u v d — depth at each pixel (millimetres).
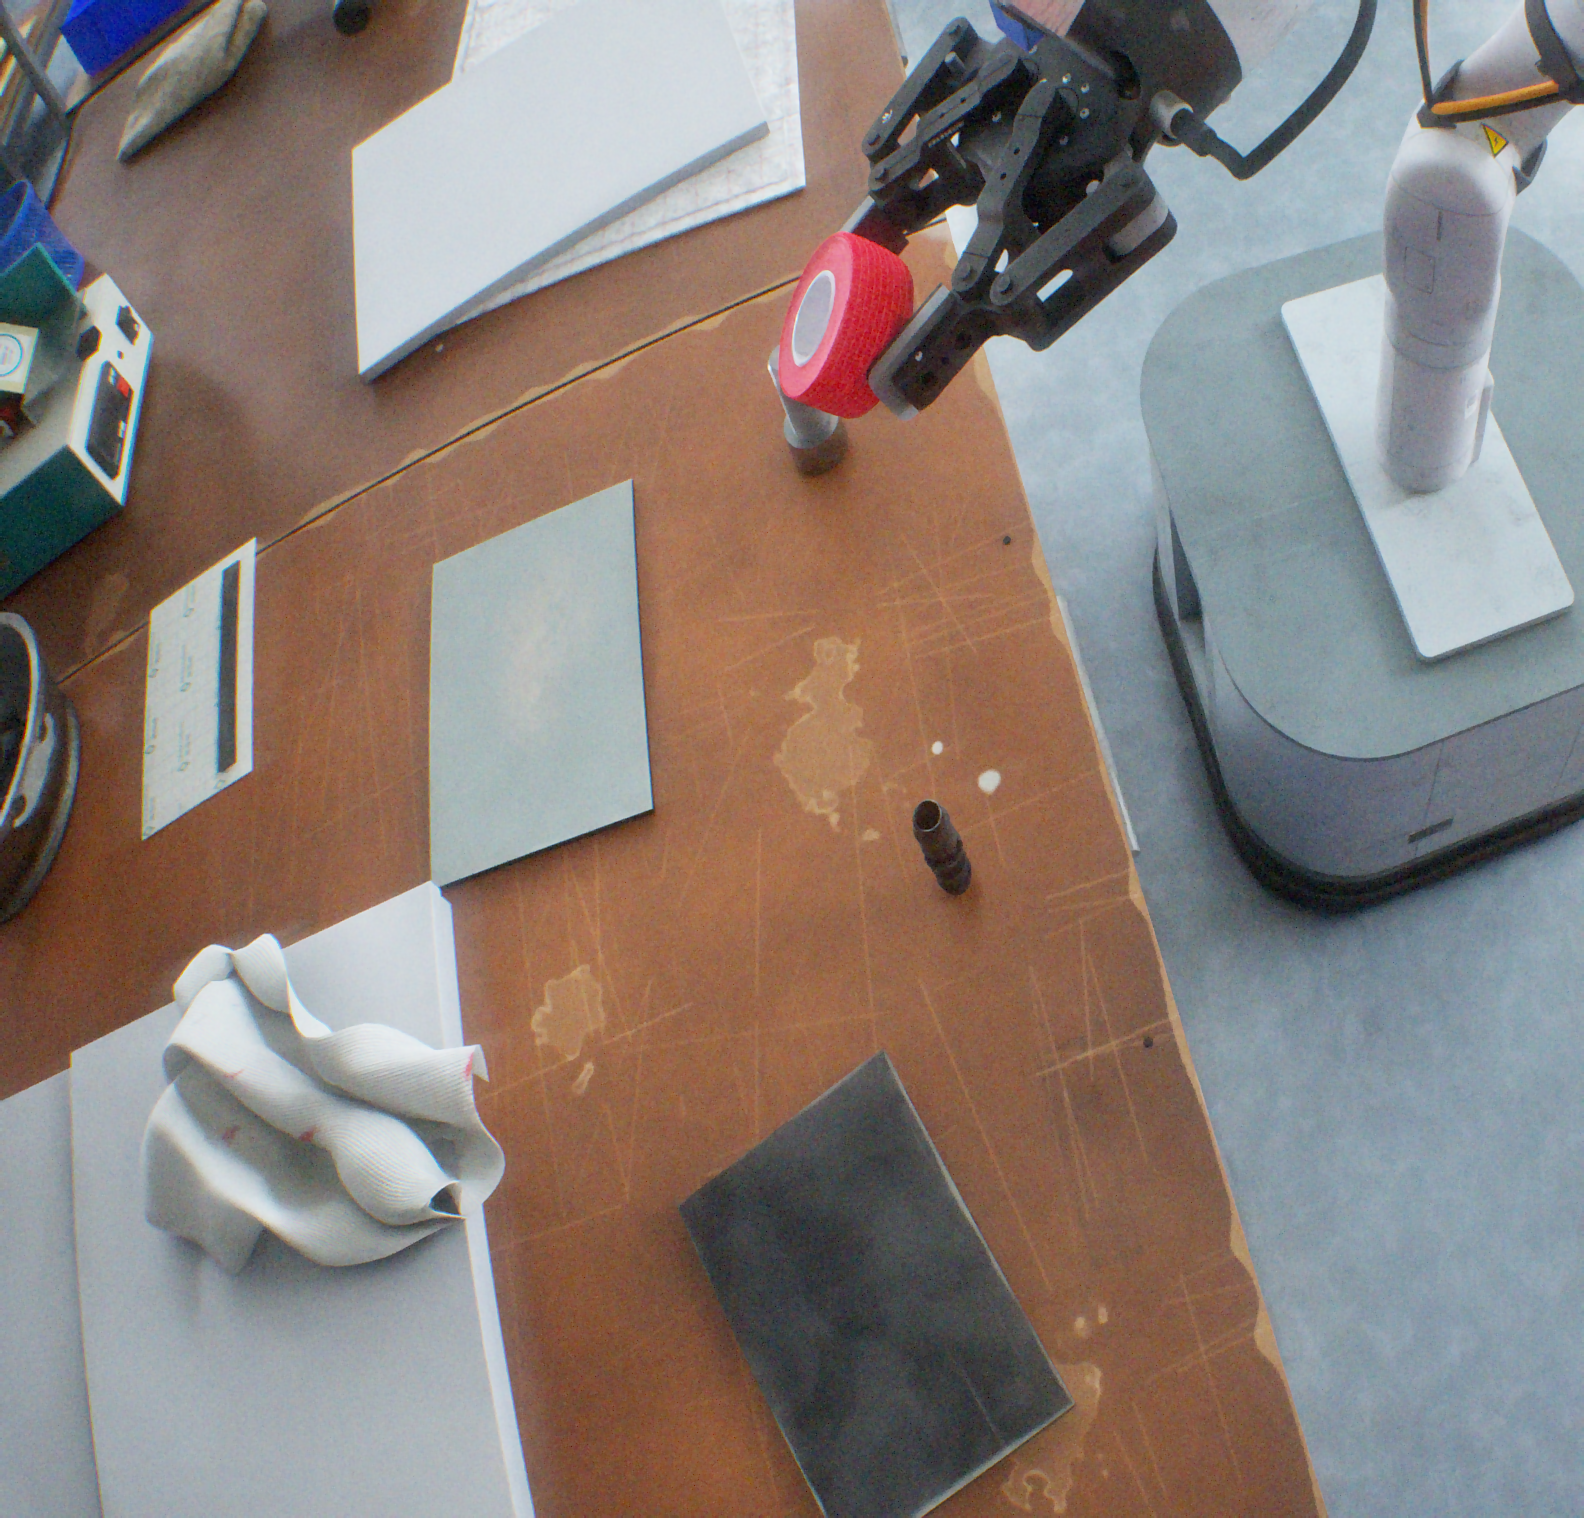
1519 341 1214
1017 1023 552
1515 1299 1191
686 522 658
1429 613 1105
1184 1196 521
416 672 642
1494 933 1322
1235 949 1339
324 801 619
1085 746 594
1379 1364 1182
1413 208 892
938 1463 485
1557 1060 1270
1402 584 1117
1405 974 1315
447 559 662
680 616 637
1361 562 1139
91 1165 531
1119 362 1613
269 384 742
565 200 745
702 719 615
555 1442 497
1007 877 575
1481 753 1136
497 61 816
